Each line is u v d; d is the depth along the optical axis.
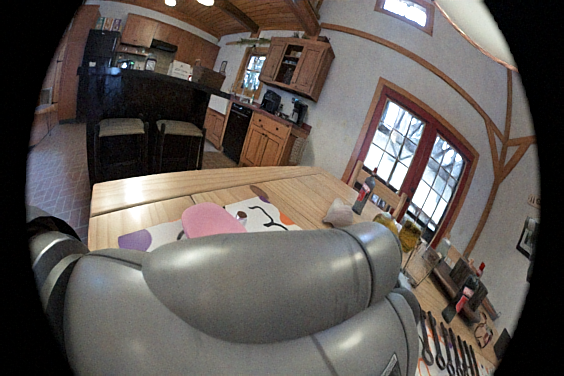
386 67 1.616
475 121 0.890
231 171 0.348
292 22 2.129
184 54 2.724
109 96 0.476
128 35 1.252
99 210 0.094
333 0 1.724
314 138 2.436
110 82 0.437
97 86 0.326
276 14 2.008
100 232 0.082
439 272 0.296
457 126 1.134
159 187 0.188
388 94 1.698
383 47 1.551
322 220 0.332
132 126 0.573
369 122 1.921
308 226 0.295
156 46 2.058
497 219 0.622
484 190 0.920
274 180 0.427
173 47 2.321
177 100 0.984
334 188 0.659
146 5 1.222
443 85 1.140
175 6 1.744
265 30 2.591
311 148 2.488
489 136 0.725
